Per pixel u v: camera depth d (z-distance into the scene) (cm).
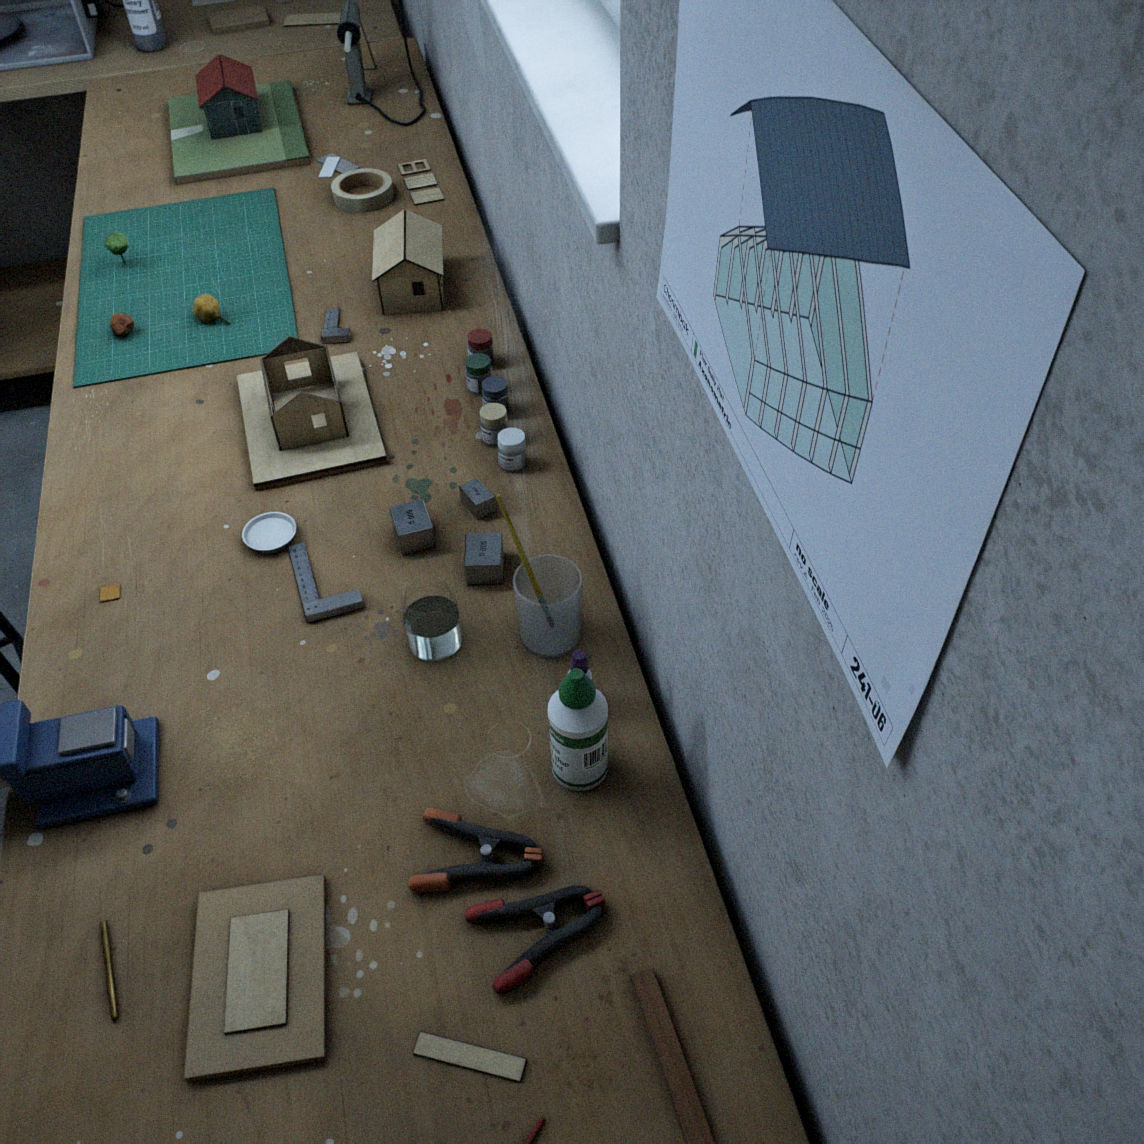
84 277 168.4
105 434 144.3
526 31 122.1
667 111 76.3
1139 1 31.5
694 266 75.8
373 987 94.7
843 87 49.9
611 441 116.9
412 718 113.1
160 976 95.9
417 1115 87.8
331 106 204.4
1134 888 40.0
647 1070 89.6
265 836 104.6
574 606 122.4
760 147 60.7
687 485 90.1
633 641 126.5
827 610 63.1
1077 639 40.5
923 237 45.5
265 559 128.5
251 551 129.5
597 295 109.8
